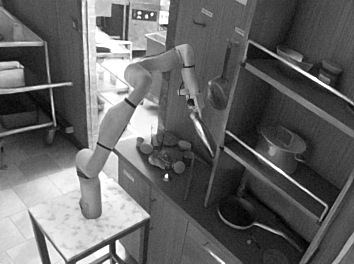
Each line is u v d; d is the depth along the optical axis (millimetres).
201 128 1538
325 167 1443
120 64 4727
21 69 2318
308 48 1271
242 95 1264
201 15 1511
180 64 1719
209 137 1569
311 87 1191
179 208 1519
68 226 1324
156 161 1658
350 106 1135
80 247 1273
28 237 2064
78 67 2379
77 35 2223
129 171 1700
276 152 1264
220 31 1485
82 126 2705
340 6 1137
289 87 1072
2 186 2281
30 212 1302
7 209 2156
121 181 1797
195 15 1532
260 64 1162
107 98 3822
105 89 2888
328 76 1170
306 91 1118
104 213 1453
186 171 1744
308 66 1141
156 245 1846
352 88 1232
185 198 1552
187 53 1357
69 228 1319
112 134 1207
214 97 1553
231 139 1399
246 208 1678
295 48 1304
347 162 1369
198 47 1600
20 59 2660
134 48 4916
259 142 1316
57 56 2508
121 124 1212
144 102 4097
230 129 1339
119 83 3109
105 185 1590
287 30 1276
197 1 1492
